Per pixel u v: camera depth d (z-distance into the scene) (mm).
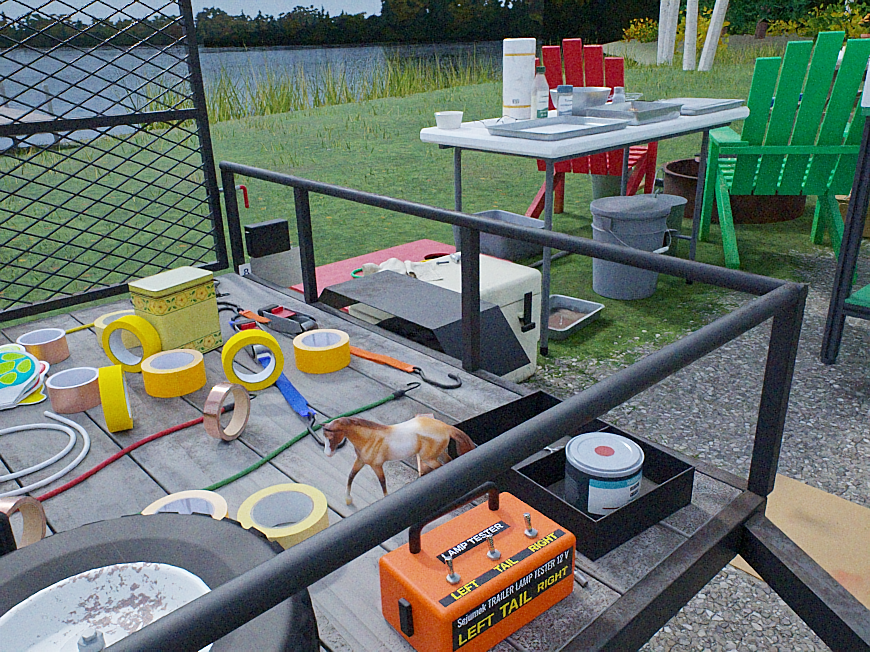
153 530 816
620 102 2800
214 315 1555
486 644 780
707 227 3784
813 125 3064
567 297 2934
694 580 926
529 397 1213
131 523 830
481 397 1336
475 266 1361
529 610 815
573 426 639
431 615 741
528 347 2312
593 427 1144
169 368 1443
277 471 1126
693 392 2254
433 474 550
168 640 412
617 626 819
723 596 1452
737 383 2303
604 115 2528
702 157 2989
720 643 1343
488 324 1620
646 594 864
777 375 970
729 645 1336
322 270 3294
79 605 762
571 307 2929
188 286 1485
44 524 968
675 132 2593
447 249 3559
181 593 761
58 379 1361
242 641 664
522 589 794
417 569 788
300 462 1148
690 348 763
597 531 903
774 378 975
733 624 1385
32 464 1168
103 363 1524
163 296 1441
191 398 1364
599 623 823
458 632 743
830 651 1323
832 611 850
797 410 2133
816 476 1825
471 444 1018
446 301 1693
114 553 794
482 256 2419
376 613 846
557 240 1182
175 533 810
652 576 892
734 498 1035
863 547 1573
